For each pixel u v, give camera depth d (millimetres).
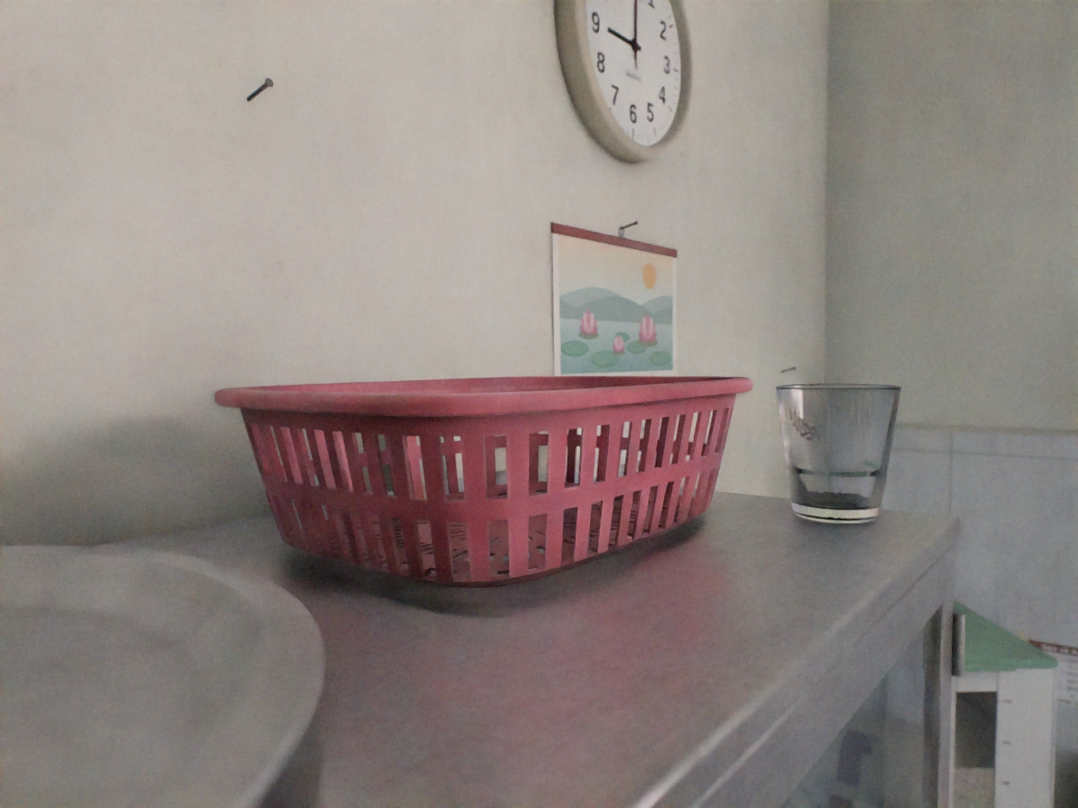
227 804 161
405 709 257
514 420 350
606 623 338
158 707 251
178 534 524
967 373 1517
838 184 1650
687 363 1183
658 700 261
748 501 619
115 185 520
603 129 943
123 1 521
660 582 398
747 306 1356
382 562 426
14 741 230
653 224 1089
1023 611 1470
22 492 482
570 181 930
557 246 910
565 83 916
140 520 540
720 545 475
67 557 373
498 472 795
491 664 294
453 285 777
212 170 574
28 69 478
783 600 366
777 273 1462
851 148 1629
